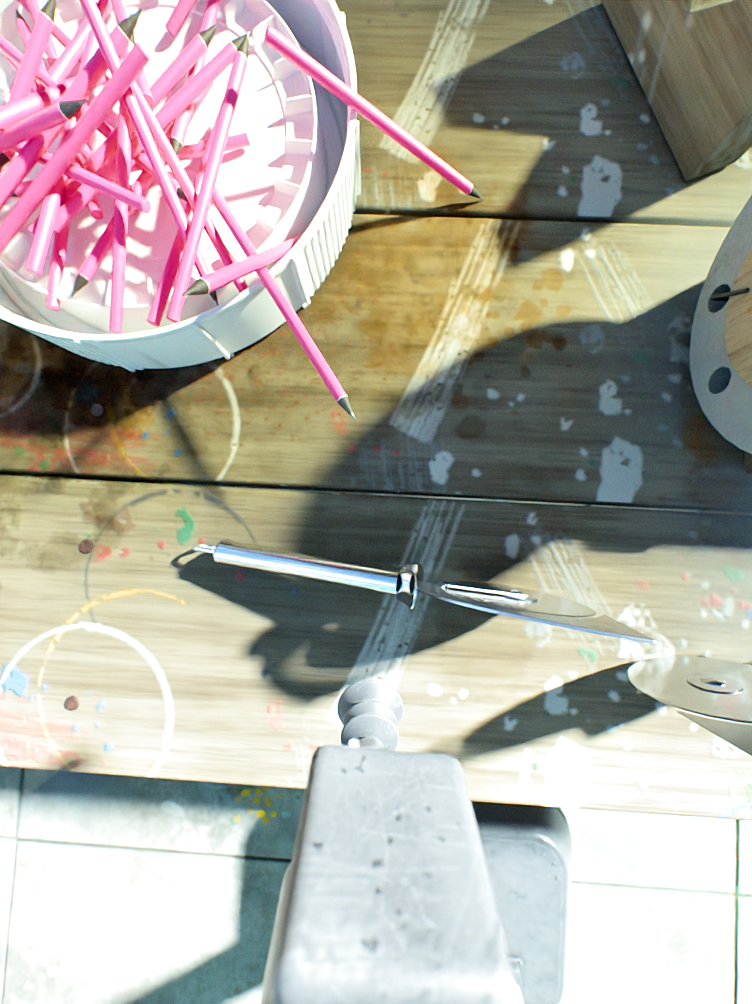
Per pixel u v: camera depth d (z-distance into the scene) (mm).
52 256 260
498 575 288
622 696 282
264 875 1011
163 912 1012
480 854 63
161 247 271
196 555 295
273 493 296
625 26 297
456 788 73
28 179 276
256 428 299
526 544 289
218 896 1011
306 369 300
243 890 1010
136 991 1003
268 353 300
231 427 299
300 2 276
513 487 292
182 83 276
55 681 292
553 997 733
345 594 291
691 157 288
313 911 53
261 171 272
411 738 284
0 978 1013
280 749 286
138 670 291
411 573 223
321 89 307
